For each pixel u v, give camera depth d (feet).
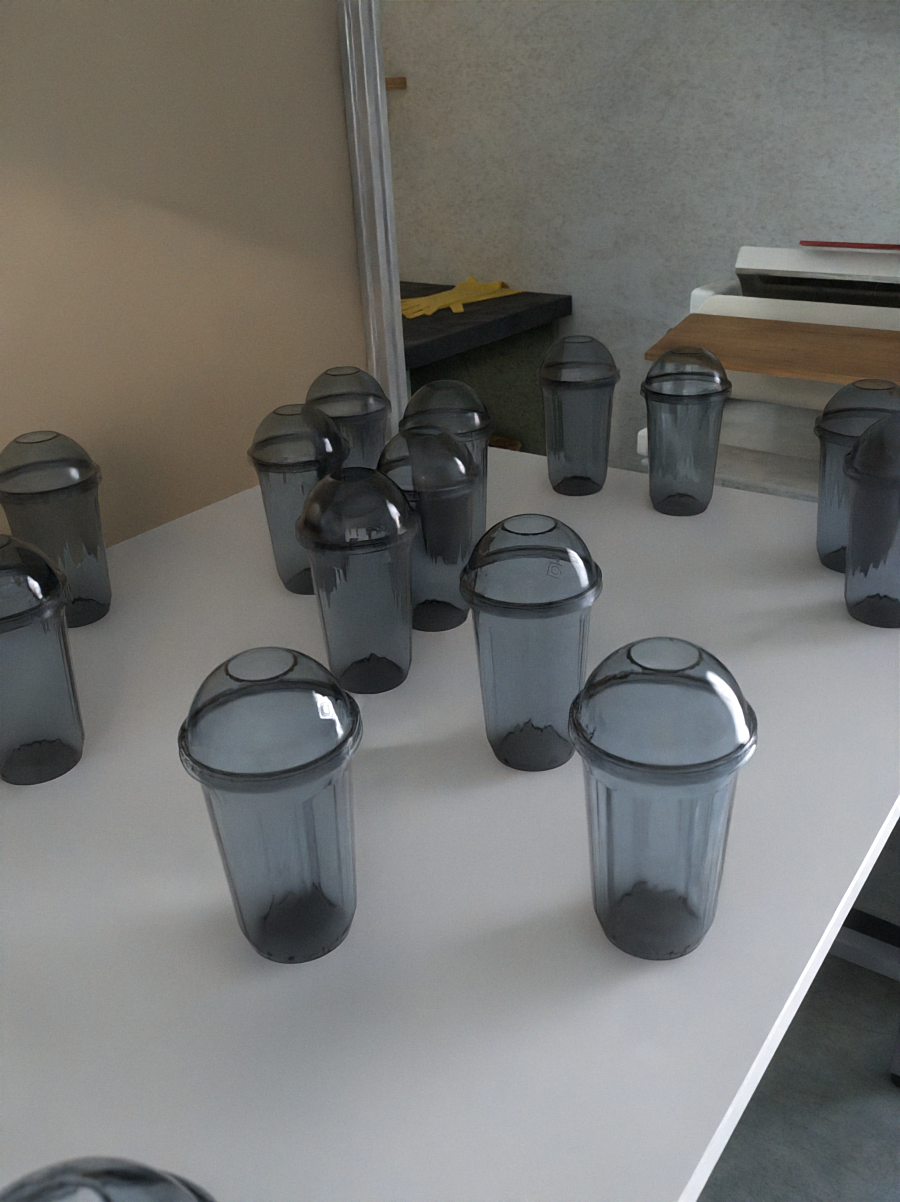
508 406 7.292
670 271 6.244
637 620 3.255
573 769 2.567
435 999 1.940
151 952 2.082
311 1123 1.718
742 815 2.376
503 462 4.681
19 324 3.509
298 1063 1.826
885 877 5.998
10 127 3.336
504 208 6.792
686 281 6.205
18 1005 1.976
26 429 3.615
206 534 4.077
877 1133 4.564
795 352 4.458
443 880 2.230
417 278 7.452
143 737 2.791
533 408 7.165
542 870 2.243
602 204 6.355
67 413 3.731
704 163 5.878
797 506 4.039
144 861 2.334
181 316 4.041
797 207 5.655
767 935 2.043
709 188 5.913
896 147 5.250
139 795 2.558
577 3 5.986
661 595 3.404
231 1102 1.762
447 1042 1.851
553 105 6.312
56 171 3.495
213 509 4.323
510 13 6.262
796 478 4.630
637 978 1.961
